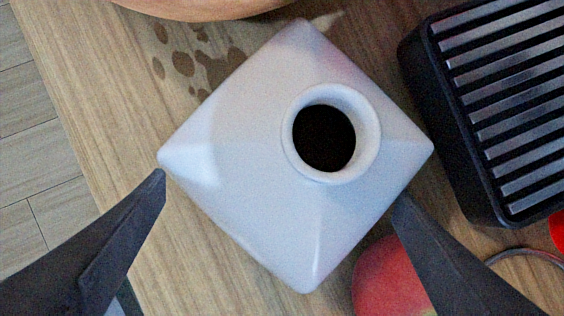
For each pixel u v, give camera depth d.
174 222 0.220
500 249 0.245
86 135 0.218
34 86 1.070
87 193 1.063
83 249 0.097
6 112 1.054
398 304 0.171
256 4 0.152
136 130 0.222
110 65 0.223
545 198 0.202
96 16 0.225
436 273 0.118
